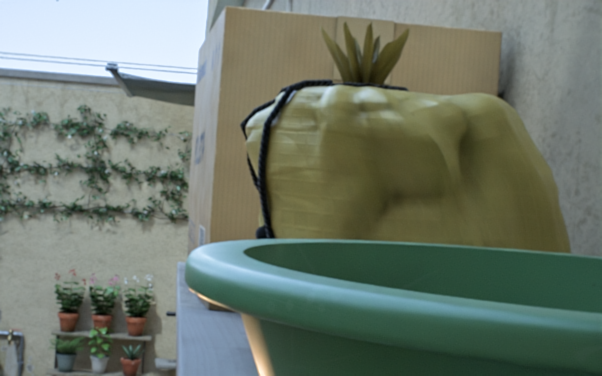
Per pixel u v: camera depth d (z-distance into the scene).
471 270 0.494
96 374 7.692
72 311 7.844
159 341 8.035
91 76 7.916
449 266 0.492
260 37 0.911
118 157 7.970
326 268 0.459
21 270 7.933
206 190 0.962
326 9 2.240
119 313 8.003
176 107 7.996
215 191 0.910
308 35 0.916
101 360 7.684
